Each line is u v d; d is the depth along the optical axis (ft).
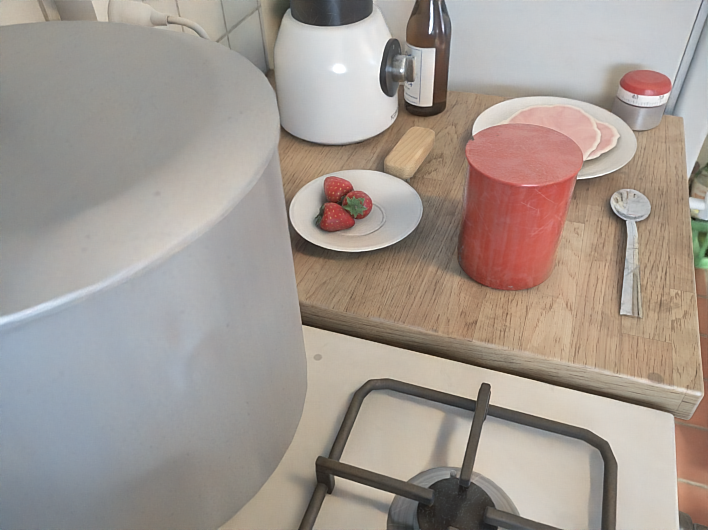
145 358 0.976
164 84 1.138
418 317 1.943
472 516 1.453
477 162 1.811
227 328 1.097
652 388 1.745
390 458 1.664
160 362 1.002
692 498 4.577
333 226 2.186
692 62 2.733
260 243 1.123
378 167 2.575
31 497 1.058
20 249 0.834
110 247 0.862
